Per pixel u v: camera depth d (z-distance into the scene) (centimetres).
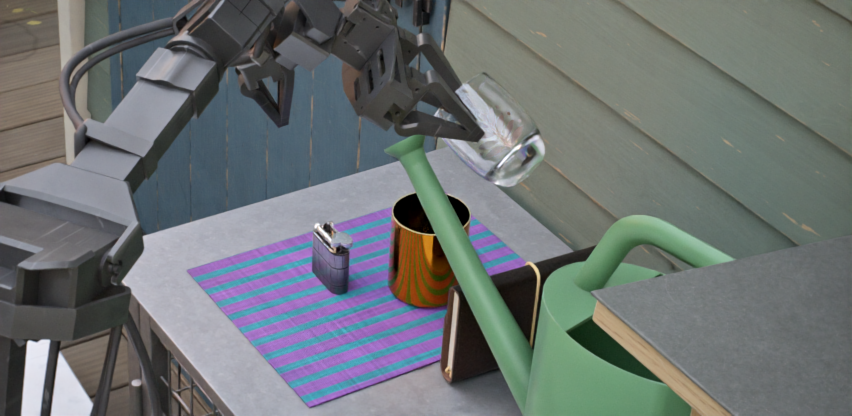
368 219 200.5
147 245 194.3
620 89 188.9
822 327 105.3
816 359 102.1
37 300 113.1
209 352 179.9
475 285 168.0
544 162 205.4
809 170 168.3
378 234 198.2
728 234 180.7
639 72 185.8
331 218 200.6
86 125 123.8
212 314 185.0
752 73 170.8
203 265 191.6
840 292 109.3
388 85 134.9
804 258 112.2
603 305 104.0
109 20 302.0
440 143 222.6
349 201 203.6
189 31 130.4
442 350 177.2
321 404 174.3
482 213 203.2
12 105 390.2
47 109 389.7
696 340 101.6
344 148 243.7
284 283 189.8
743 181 176.1
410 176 168.8
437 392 176.8
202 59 129.4
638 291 105.2
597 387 151.6
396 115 140.2
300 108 251.7
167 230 196.9
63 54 317.5
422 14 215.7
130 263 117.9
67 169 120.9
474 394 176.9
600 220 198.9
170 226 303.3
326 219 200.4
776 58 167.8
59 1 312.3
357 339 182.6
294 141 255.9
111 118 125.4
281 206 202.0
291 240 196.3
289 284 189.7
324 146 248.5
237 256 193.3
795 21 164.8
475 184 208.1
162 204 303.8
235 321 183.9
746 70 171.4
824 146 166.1
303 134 253.0
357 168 242.2
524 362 167.5
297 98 251.6
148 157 123.1
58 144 378.5
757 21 168.9
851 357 103.0
